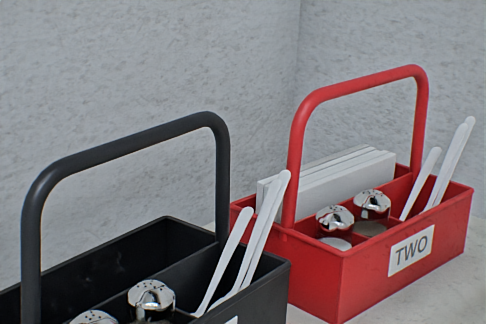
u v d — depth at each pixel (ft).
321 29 3.753
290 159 2.312
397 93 3.581
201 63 3.391
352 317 2.376
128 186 3.257
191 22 3.283
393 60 3.554
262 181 2.522
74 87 2.921
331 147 3.877
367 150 2.836
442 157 3.516
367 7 3.573
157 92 3.242
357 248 2.279
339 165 2.699
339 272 2.277
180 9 3.217
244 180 3.826
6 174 2.797
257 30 3.609
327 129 3.867
